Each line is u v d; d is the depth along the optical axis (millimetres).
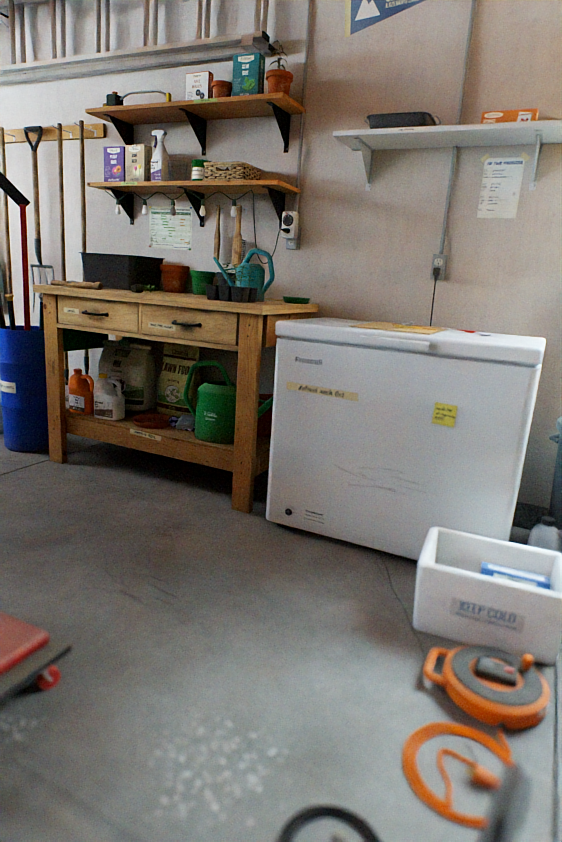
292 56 2495
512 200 2229
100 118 2836
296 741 1244
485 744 1265
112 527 2209
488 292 2338
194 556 2027
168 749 1200
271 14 2498
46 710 1282
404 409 1952
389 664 1519
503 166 2220
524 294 2281
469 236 2327
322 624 1676
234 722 1285
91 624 1601
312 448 2140
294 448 2174
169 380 2899
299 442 2159
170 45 2584
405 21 2270
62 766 1142
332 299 2640
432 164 2333
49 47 3054
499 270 2303
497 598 1558
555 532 1877
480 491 1895
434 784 1160
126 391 2946
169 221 2941
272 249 2722
